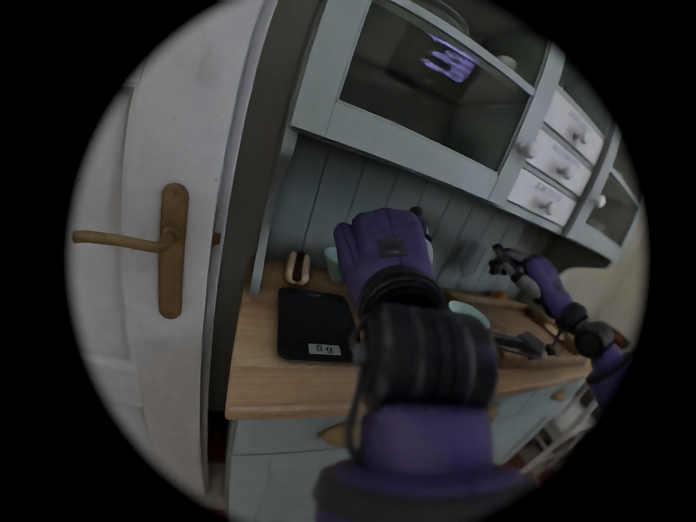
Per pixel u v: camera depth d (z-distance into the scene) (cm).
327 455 49.6
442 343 16.1
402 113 65.9
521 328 86.9
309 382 40.9
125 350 42.1
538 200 56.9
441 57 43.1
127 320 38.6
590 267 90.0
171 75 26.4
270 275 66.2
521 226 96.9
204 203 34.7
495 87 46.3
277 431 40.9
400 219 37.1
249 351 42.3
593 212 91.3
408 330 16.3
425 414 14.1
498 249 71.9
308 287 67.1
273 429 40.3
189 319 42.2
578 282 137.2
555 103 46.3
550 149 51.2
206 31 25.3
